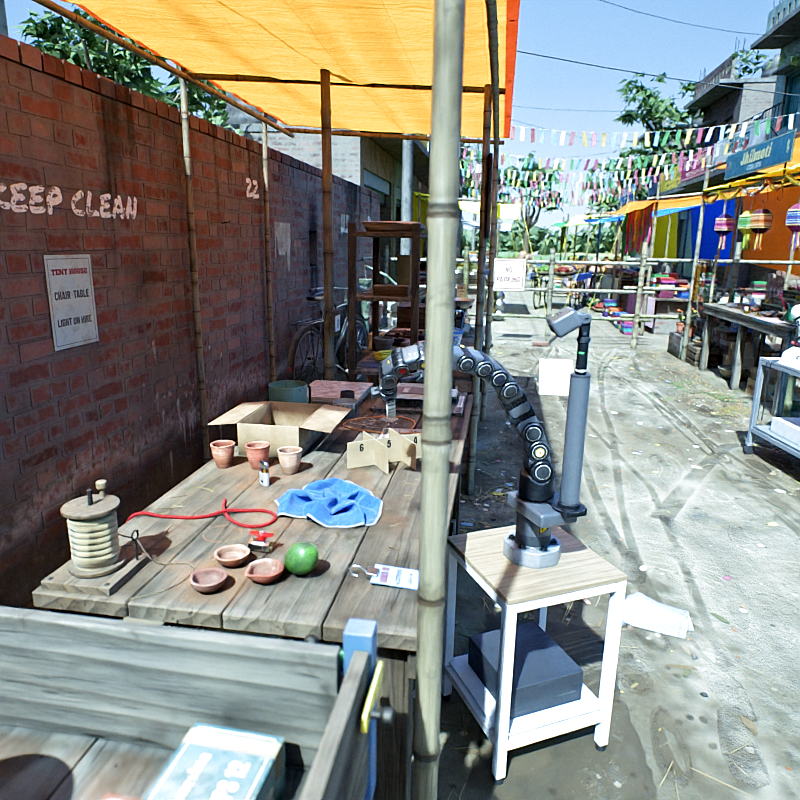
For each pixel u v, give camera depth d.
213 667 0.833
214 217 4.041
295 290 5.726
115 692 0.871
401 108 3.939
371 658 0.812
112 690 0.871
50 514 2.672
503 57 2.715
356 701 0.739
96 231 2.879
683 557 3.021
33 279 2.502
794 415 5.651
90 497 1.260
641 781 1.745
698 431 5.110
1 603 2.424
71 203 2.694
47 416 2.623
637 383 6.882
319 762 0.632
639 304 9.086
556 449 4.599
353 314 2.973
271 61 2.974
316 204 6.230
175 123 3.529
